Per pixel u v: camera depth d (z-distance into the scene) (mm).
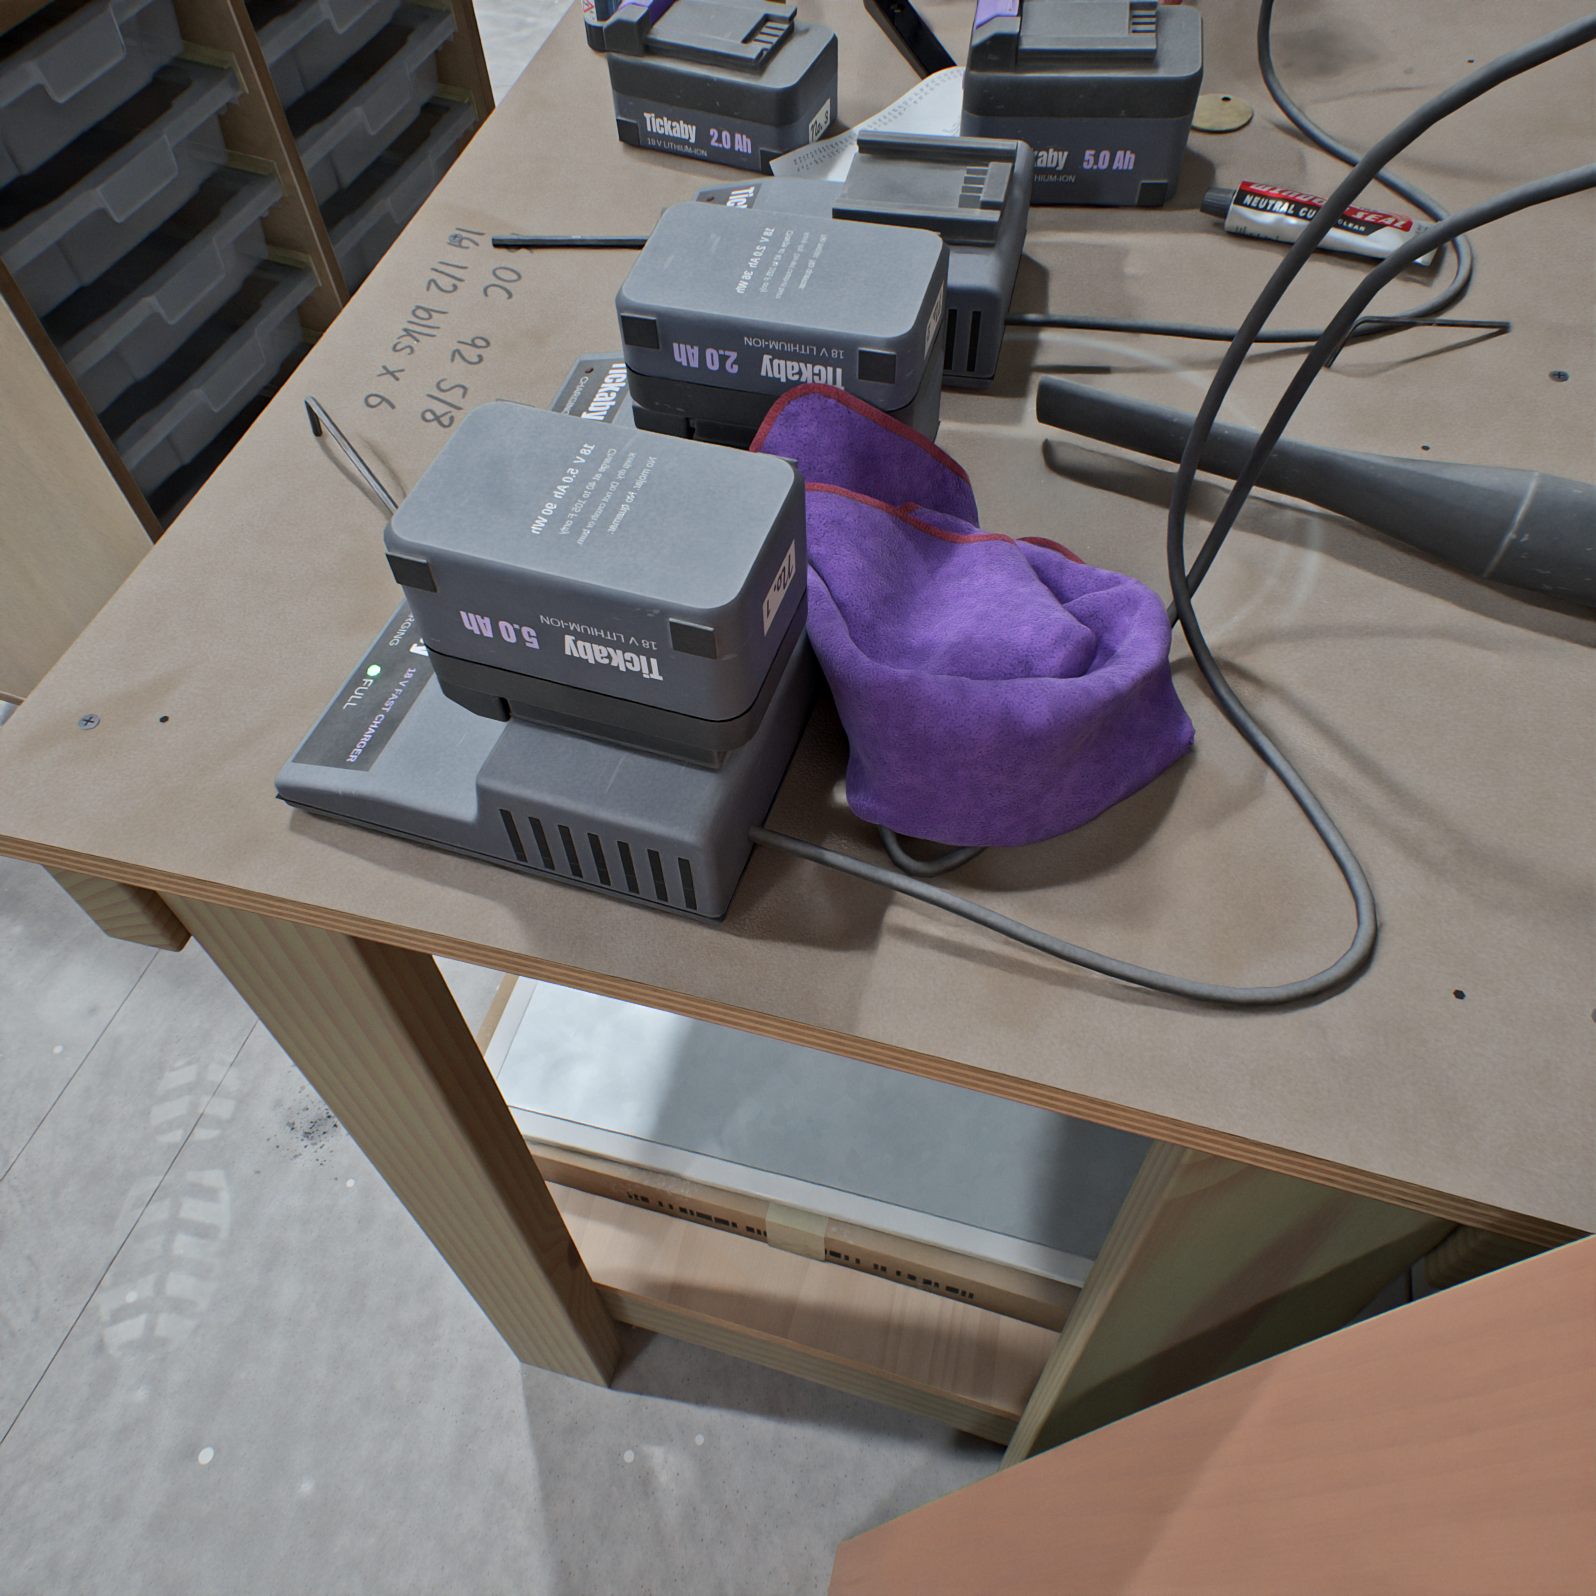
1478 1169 410
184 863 496
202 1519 1165
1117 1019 442
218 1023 1439
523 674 449
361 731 496
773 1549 1127
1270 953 455
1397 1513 372
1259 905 466
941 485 532
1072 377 647
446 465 415
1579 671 523
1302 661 532
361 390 664
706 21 751
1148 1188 556
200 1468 1187
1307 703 519
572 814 435
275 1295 1267
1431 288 671
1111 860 480
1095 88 682
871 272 498
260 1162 1344
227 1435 1201
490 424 426
